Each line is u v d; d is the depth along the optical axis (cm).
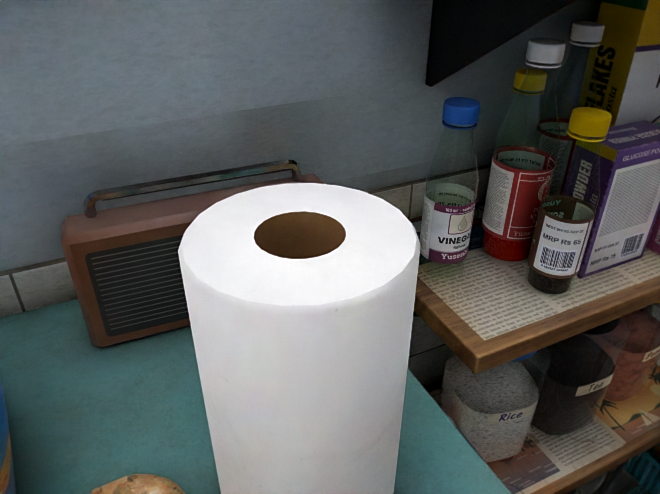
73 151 49.6
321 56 55.4
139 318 48.1
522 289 57.7
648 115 65.9
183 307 49.3
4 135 46.5
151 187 45.4
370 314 20.6
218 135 54.8
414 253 22.5
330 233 25.5
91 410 42.7
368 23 55.9
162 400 43.6
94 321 46.5
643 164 54.1
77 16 44.5
